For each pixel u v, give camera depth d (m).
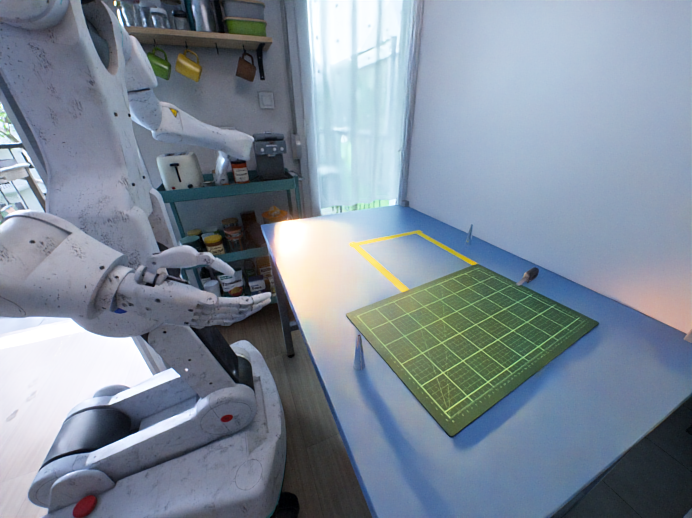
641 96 0.507
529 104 0.696
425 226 1.050
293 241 0.940
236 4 1.155
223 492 0.612
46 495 0.587
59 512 0.580
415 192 1.219
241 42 1.237
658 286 0.540
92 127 0.387
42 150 0.383
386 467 0.327
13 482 0.938
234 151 1.027
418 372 0.446
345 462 0.990
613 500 0.873
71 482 0.567
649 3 0.472
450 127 0.954
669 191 0.499
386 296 0.642
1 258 0.239
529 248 0.778
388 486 0.310
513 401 0.400
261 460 0.670
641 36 0.490
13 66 0.321
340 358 0.478
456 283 0.683
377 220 1.120
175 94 1.342
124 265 0.324
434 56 0.953
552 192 0.689
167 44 1.237
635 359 0.464
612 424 0.367
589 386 0.419
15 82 0.330
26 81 0.333
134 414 0.774
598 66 0.555
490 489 0.305
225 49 1.340
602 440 0.349
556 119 0.647
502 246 0.860
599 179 0.594
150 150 1.402
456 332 0.527
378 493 0.304
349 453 0.353
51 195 0.385
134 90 0.590
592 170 0.602
